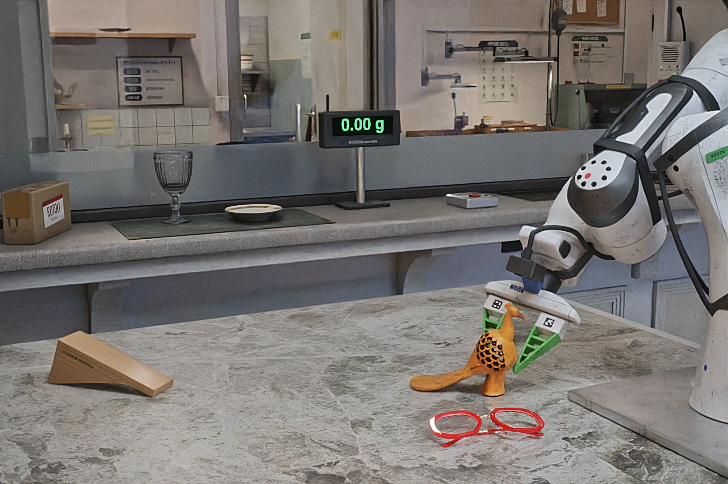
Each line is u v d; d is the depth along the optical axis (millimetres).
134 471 1064
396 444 1134
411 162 2475
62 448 1132
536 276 1290
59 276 1820
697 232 2796
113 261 1832
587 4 6094
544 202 2341
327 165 2374
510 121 5897
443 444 1132
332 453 1109
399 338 1586
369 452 1111
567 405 1260
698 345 1539
